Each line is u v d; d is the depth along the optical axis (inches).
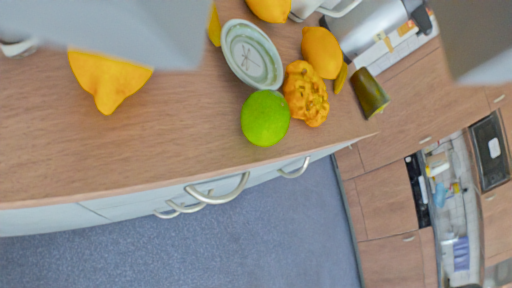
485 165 34.58
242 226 44.62
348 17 17.63
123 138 5.06
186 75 7.24
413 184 51.35
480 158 36.19
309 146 10.92
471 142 41.48
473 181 44.39
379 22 16.05
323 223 63.96
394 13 14.75
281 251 49.07
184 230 35.97
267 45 10.29
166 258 31.70
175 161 5.96
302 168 18.21
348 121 16.23
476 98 33.14
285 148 9.53
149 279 28.17
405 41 42.04
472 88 33.95
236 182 18.21
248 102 7.12
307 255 54.42
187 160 6.24
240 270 40.22
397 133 55.76
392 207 57.21
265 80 9.60
